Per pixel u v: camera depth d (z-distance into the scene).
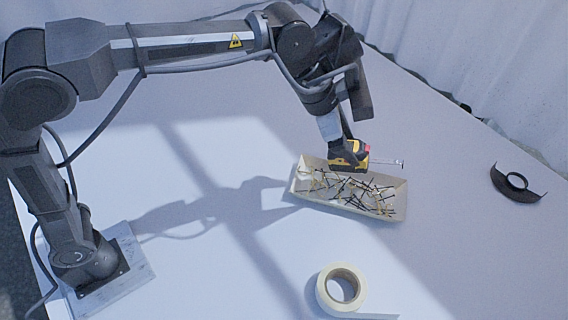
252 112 0.895
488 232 0.701
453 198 0.752
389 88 0.987
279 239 0.670
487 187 0.775
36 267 0.613
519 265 0.657
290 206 0.719
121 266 0.599
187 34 0.347
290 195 0.737
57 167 0.429
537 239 0.695
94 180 0.737
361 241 0.676
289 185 0.753
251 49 0.392
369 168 0.794
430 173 0.793
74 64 0.291
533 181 0.793
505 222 0.718
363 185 0.762
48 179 0.388
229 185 0.746
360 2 1.095
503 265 0.656
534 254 0.673
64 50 0.296
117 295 0.571
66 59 0.288
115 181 0.738
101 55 0.308
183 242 0.657
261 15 0.380
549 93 0.758
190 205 0.709
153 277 0.604
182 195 0.724
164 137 0.826
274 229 0.684
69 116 0.857
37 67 0.286
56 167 0.425
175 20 1.139
